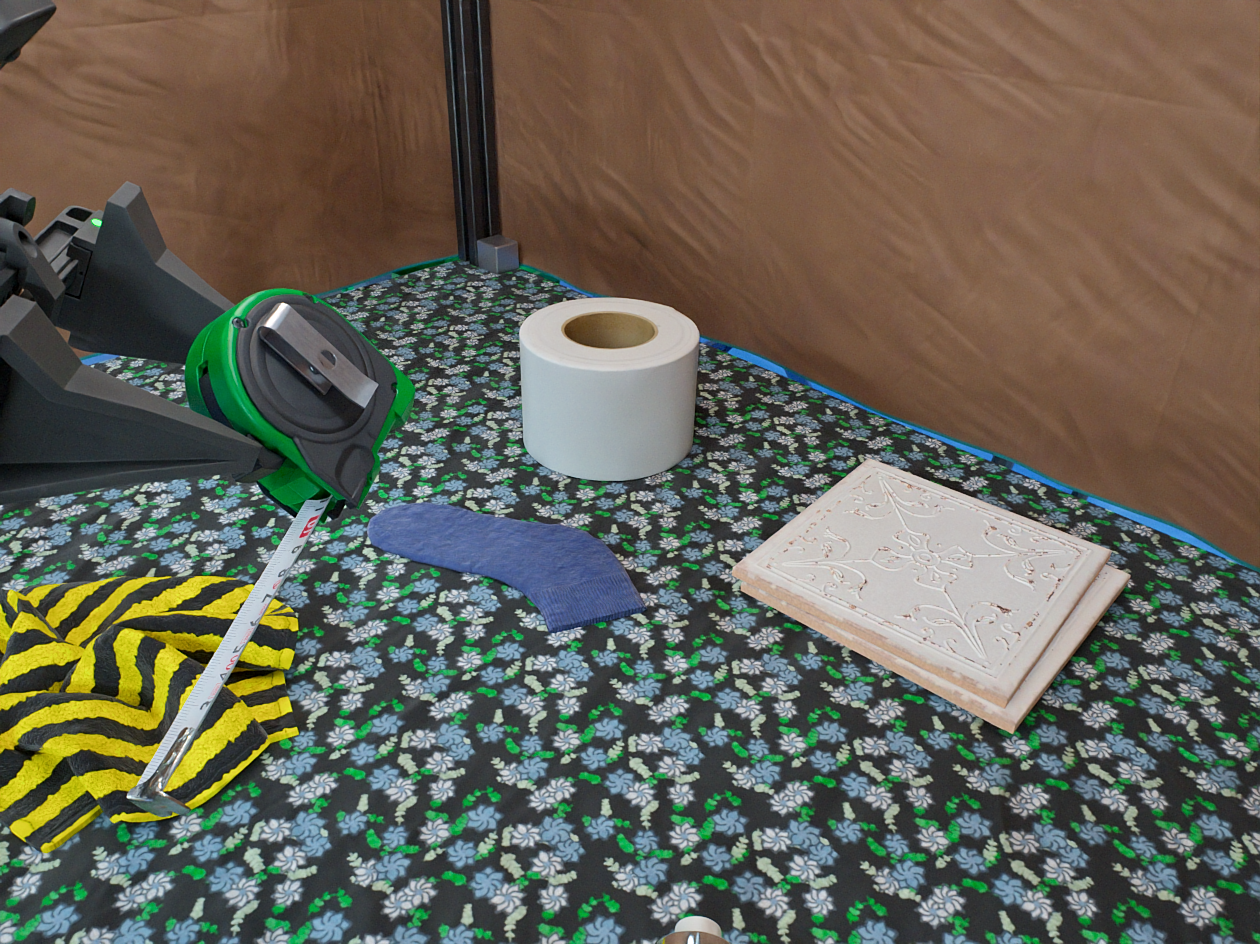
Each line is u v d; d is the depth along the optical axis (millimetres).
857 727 605
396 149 1187
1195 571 746
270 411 319
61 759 554
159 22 940
